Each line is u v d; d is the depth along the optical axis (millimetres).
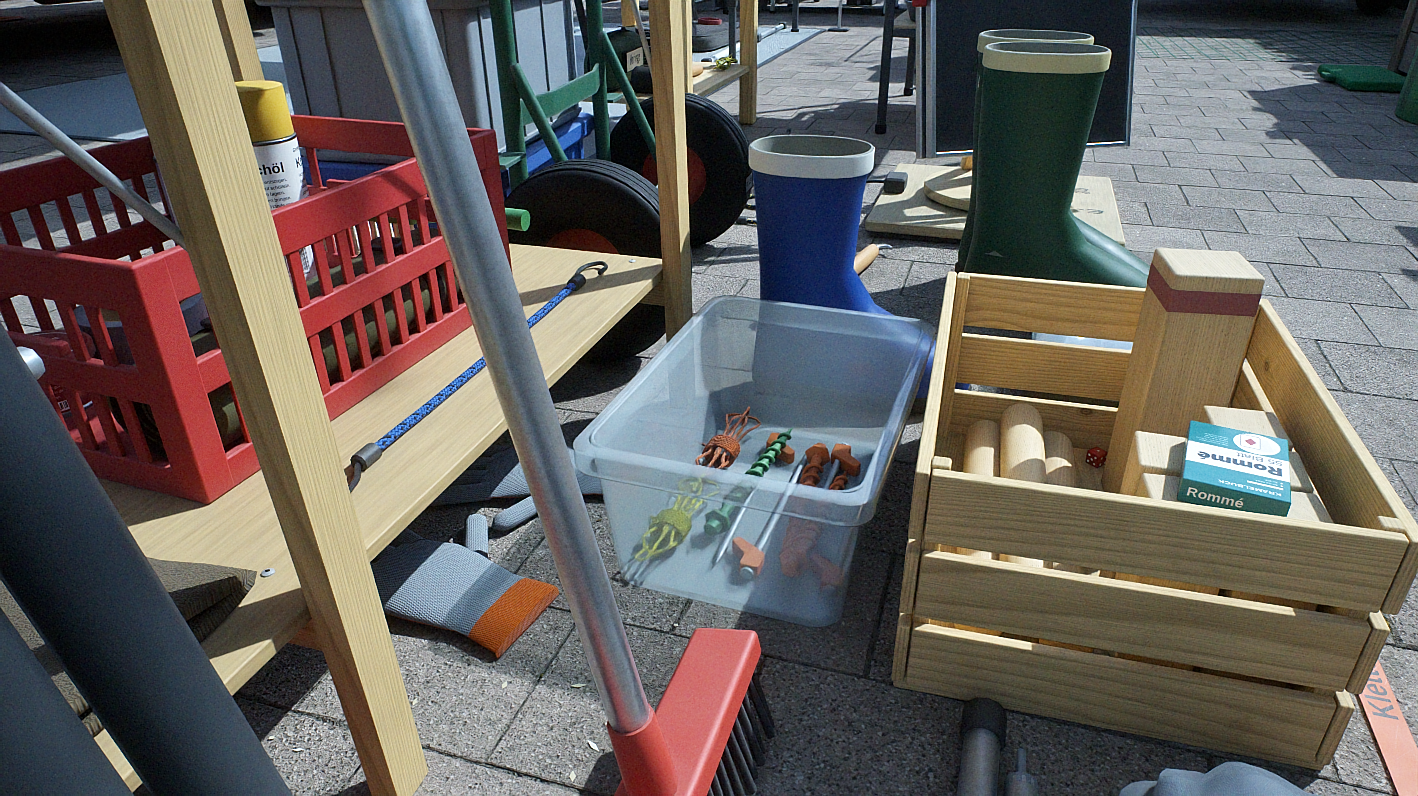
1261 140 2333
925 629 669
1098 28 1617
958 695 689
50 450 169
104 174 366
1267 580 574
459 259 379
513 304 393
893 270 1514
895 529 883
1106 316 913
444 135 359
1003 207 1235
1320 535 551
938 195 1714
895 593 800
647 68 2065
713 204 1554
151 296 549
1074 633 632
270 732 669
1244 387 876
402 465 658
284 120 881
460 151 364
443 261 819
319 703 693
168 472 612
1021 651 652
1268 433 718
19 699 160
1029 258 1259
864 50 3864
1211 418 740
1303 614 582
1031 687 664
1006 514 603
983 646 659
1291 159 2158
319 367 694
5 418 163
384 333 760
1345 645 580
